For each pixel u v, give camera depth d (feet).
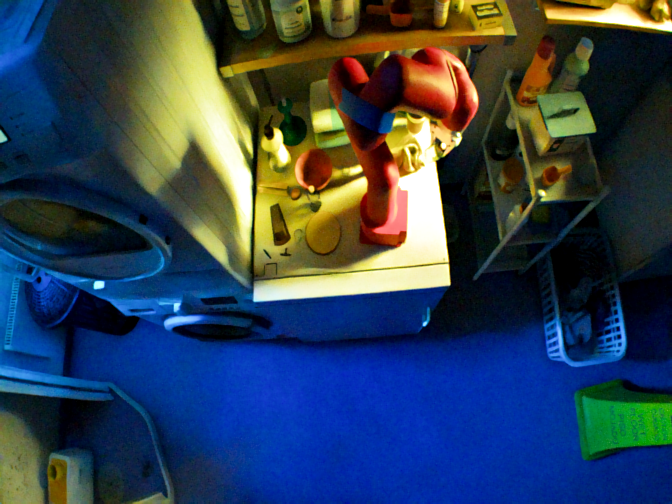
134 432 6.142
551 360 5.567
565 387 5.406
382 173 2.661
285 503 5.513
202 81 2.630
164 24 2.033
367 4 2.852
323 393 5.945
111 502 5.814
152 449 6.014
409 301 3.729
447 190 6.657
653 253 4.280
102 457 6.053
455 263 6.261
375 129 2.019
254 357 6.257
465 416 5.541
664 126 3.829
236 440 5.892
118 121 1.597
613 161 5.118
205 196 2.637
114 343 6.664
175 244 2.525
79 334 6.822
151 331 6.634
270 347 6.272
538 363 5.590
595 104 4.495
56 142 1.359
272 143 3.442
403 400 5.749
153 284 3.338
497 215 4.775
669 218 3.902
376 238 3.368
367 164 2.735
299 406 5.932
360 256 3.473
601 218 5.602
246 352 6.299
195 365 6.345
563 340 5.214
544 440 5.232
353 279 3.416
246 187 3.619
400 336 6.043
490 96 4.504
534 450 5.216
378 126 2.012
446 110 2.182
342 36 2.796
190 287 3.458
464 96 2.300
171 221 2.203
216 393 6.158
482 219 5.962
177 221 2.220
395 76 1.870
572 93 3.457
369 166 2.721
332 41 2.824
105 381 6.466
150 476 5.878
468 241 6.338
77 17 1.271
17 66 1.087
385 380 5.876
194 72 2.493
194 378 6.280
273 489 5.598
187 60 2.379
